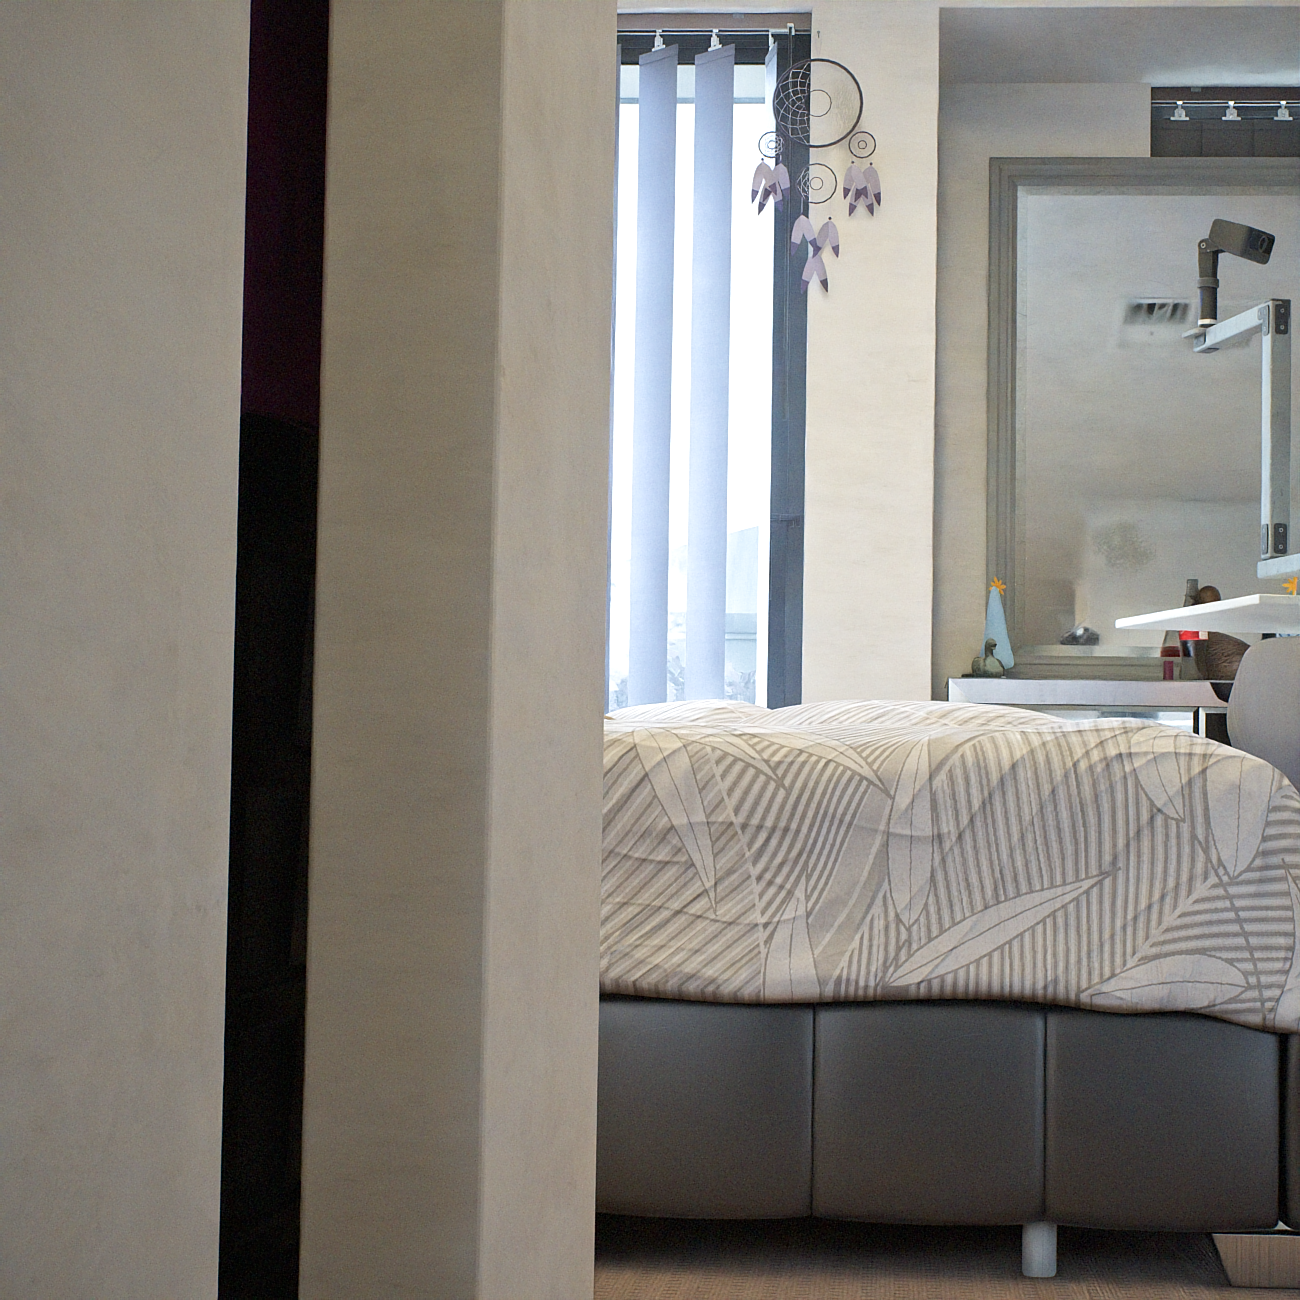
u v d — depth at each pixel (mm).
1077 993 3348
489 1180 1830
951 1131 3374
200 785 1052
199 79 1037
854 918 3411
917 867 3417
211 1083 1075
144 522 969
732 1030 3402
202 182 1043
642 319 6234
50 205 857
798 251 6285
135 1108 967
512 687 1909
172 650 1008
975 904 3408
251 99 1963
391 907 1821
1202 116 6857
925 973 3376
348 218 1848
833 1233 3770
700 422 6205
